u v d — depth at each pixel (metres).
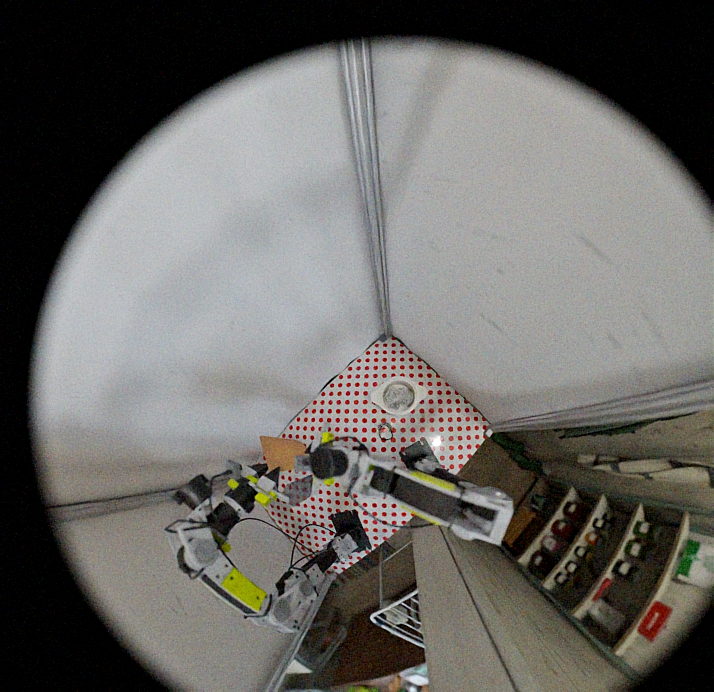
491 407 0.557
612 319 0.106
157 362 0.116
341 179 0.134
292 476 0.593
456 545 0.362
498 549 0.977
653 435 0.252
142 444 0.124
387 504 0.574
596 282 0.096
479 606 0.146
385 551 1.237
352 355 0.673
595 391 0.189
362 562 1.203
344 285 0.365
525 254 0.143
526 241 0.128
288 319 0.318
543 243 0.113
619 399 0.150
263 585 0.268
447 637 0.114
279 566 0.377
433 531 0.447
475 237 0.174
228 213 0.079
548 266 0.132
